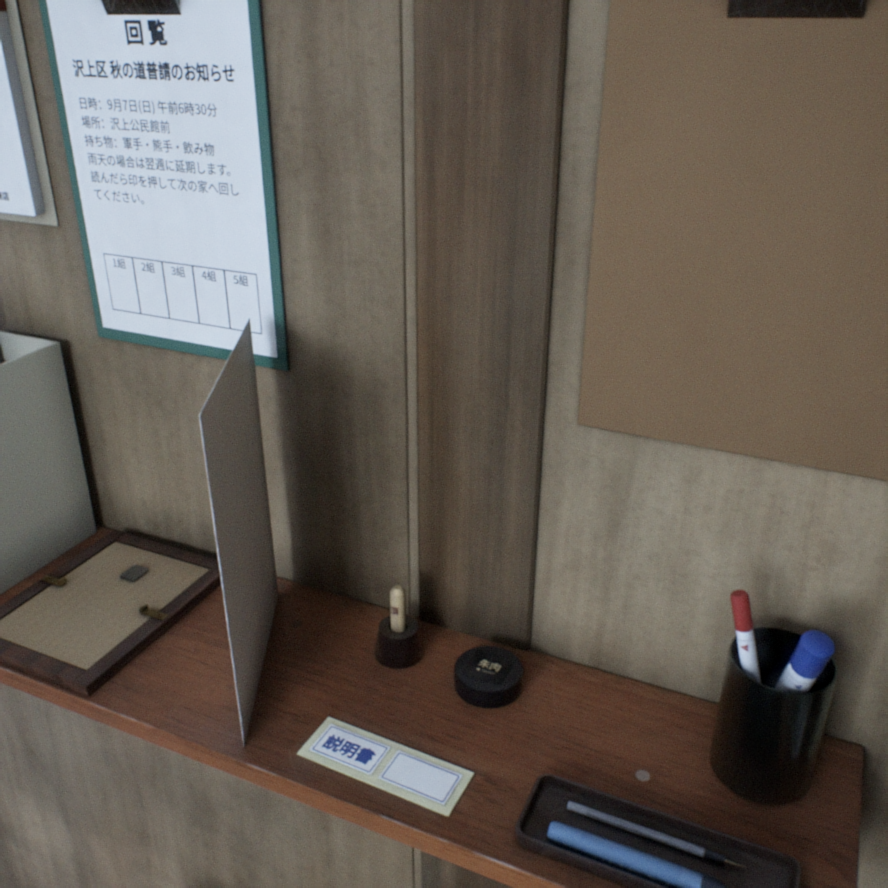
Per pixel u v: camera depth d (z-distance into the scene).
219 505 0.591
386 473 0.752
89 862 1.265
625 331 0.609
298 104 0.649
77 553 0.894
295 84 0.643
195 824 1.104
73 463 0.883
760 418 0.593
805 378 0.570
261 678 0.727
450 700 0.704
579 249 0.603
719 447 0.614
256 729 0.675
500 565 0.733
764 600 0.650
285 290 0.720
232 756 0.651
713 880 0.539
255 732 0.673
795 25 0.495
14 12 0.720
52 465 0.859
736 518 0.633
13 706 1.179
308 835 1.011
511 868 0.568
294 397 0.761
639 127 0.552
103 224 0.769
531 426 0.668
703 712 0.692
